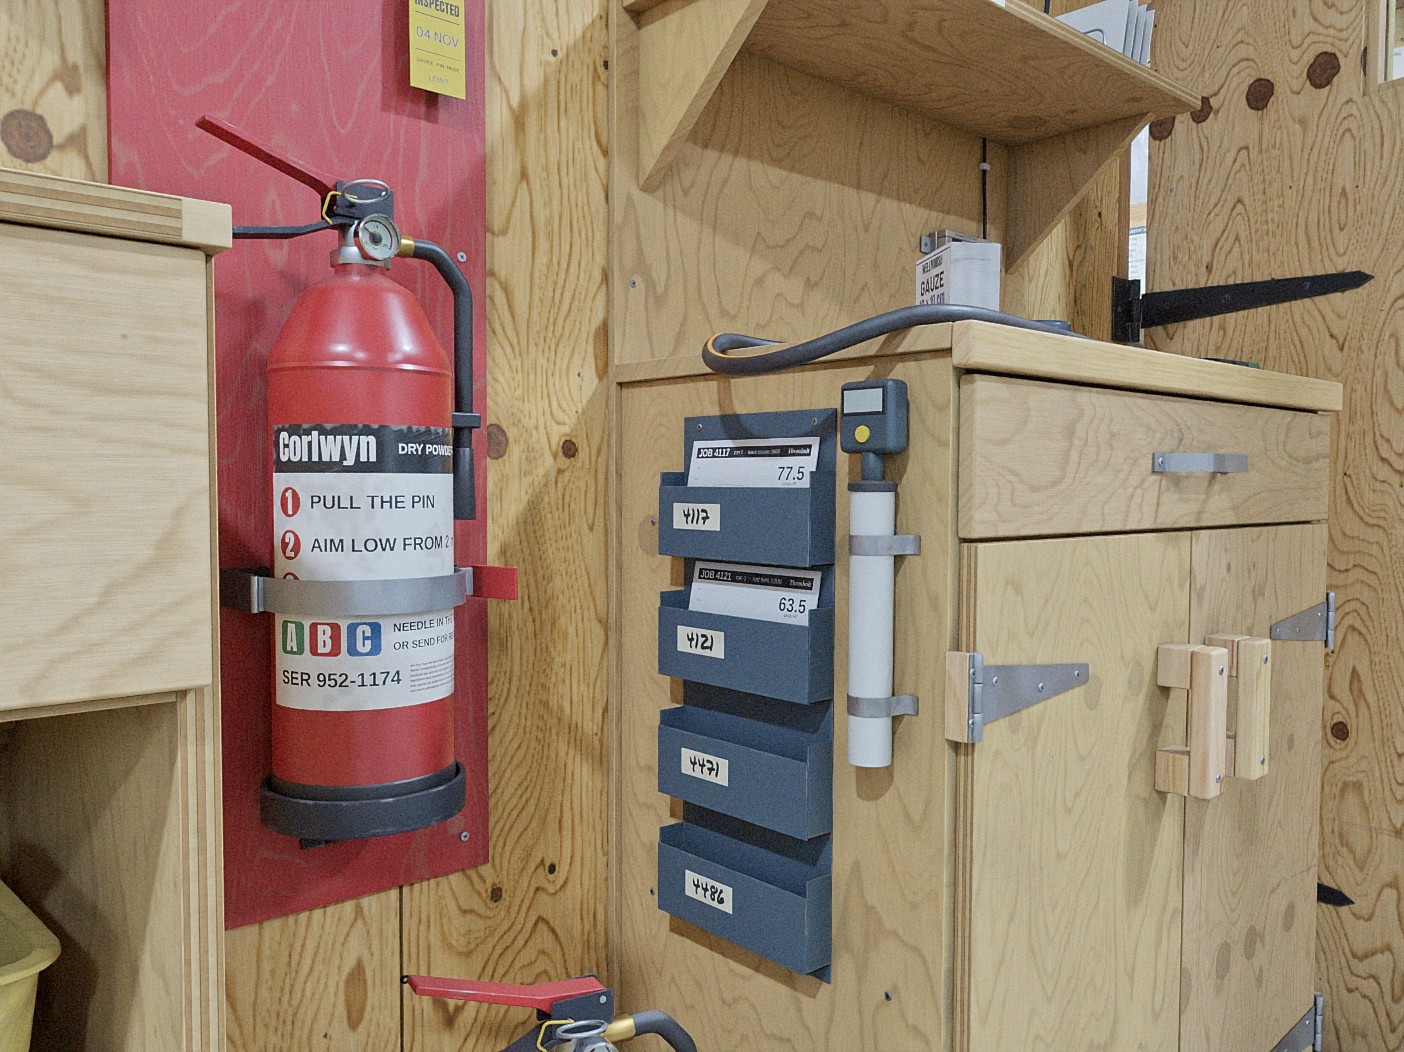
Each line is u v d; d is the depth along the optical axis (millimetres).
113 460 435
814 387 890
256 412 848
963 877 808
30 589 417
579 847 1082
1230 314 1630
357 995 933
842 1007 886
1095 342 879
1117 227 1731
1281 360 1566
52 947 509
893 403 796
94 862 584
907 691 828
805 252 1246
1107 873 934
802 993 919
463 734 978
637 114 1081
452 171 950
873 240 1323
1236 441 1076
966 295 940
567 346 1051
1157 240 1732
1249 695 1011
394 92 912
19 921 539
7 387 410
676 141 1055
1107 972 941
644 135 1076
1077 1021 910
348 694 772
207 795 478
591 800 1089
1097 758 916
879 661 813
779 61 1197
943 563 801
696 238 1137
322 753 775
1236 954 1118
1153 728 980
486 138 985
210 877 480
